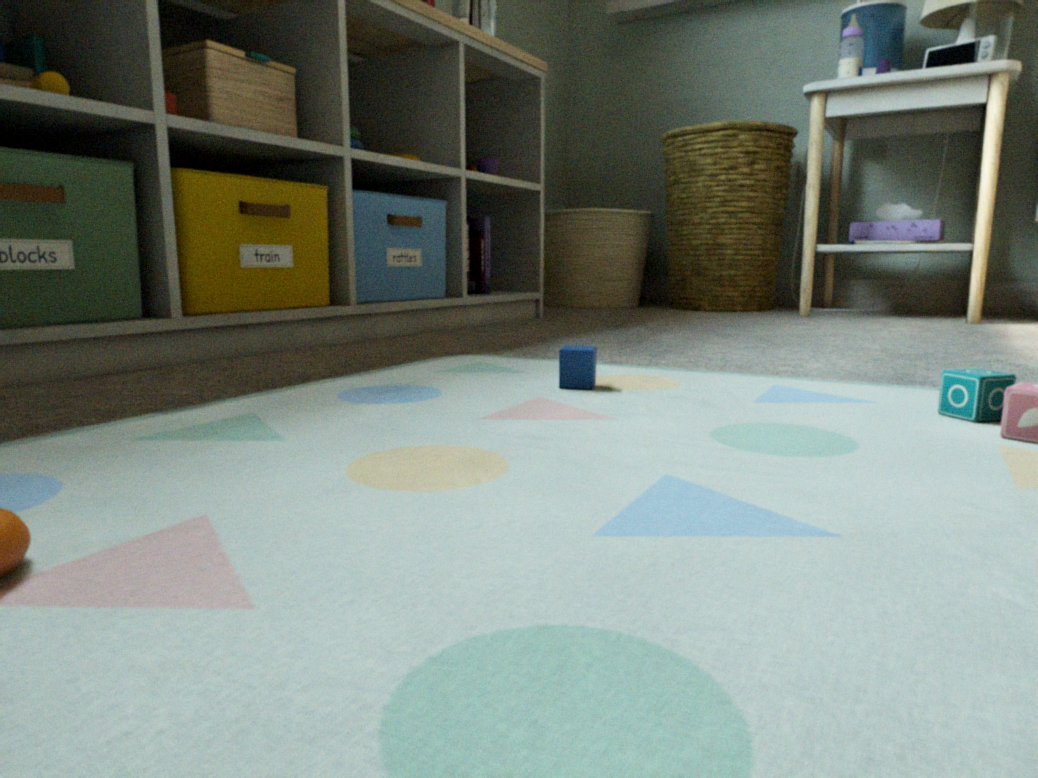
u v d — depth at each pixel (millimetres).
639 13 2328
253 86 1082
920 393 709
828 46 2110
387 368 880
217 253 1008
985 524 351
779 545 326
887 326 1565
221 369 927
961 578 291
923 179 2035
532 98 1709
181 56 1030
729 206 1957
